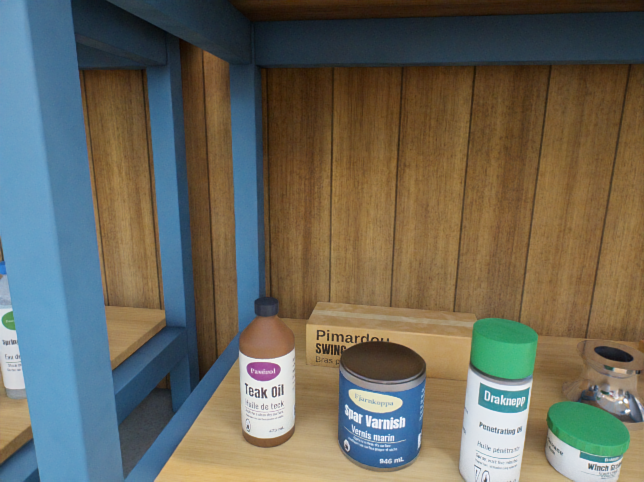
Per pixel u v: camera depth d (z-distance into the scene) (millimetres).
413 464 527
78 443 373
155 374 823
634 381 604
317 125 900
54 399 366
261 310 529
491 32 741
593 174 846
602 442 482
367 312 790
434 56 762
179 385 986
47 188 323
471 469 485
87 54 849
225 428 588
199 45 650
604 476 488
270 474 508
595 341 669
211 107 923
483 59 752
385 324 739
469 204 892
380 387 487
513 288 918
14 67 305
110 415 410
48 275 339
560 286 904
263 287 936
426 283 943
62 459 379
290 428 562
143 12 484
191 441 562
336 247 953
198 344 1058
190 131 941
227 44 680
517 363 439
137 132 959
